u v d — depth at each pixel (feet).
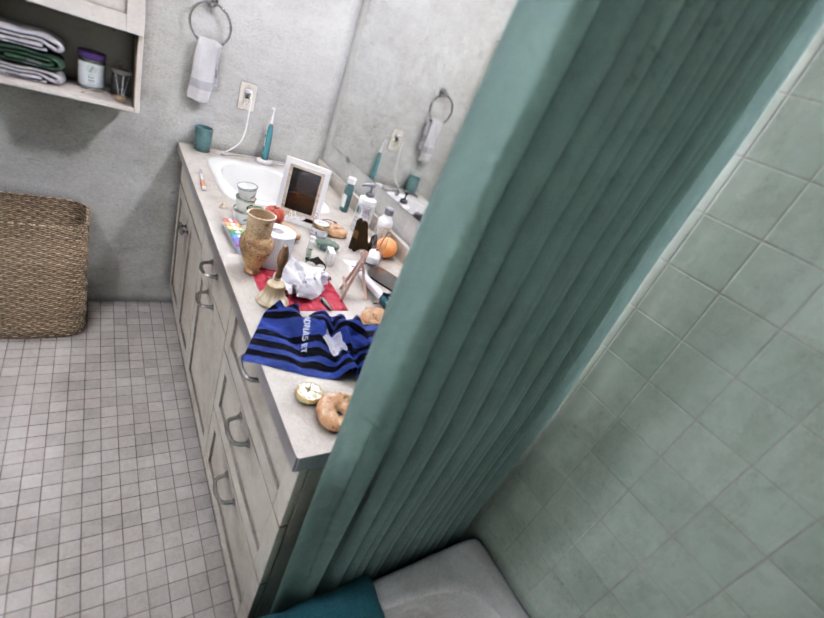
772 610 2.323
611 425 3.099
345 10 6.082
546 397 3.100
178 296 6.354
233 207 4.429
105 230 6.234
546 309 2.361
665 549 2.788
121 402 5.411
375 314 3.829
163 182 6.245
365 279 4.236
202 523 4.550
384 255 5.069
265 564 3.037
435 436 2.561
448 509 3.538
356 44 6.250
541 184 1.739
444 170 1.535
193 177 5.119
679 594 2.713
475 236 1.732
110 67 5.164
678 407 2.736
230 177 6.070
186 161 5.478
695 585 2.639
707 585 2.586
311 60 6.256
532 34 1.368
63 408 5.051
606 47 1.472
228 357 3.890
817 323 2.191
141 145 5.832
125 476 4.662
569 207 1.947
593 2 1.334
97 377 5.588
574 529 3.333
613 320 2.907
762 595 2.361
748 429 2.431
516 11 1.296
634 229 2.345
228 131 6.274
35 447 4.557
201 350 5.044
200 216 4.594
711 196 2.588
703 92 1.889
